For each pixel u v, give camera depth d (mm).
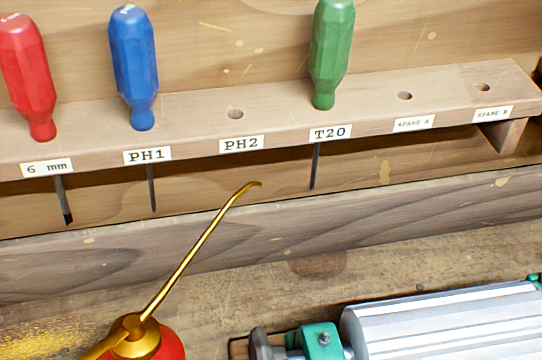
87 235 580
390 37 499
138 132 447
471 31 515
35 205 536
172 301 637
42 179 517
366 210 651
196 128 454
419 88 504
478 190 673
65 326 609
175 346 518
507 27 521
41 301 629
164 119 459
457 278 676
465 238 719
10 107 461
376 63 515
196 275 662
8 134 439
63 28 426
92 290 636
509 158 649
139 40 389
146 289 646
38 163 426
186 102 476
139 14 386
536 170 677
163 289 490
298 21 467
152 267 633
